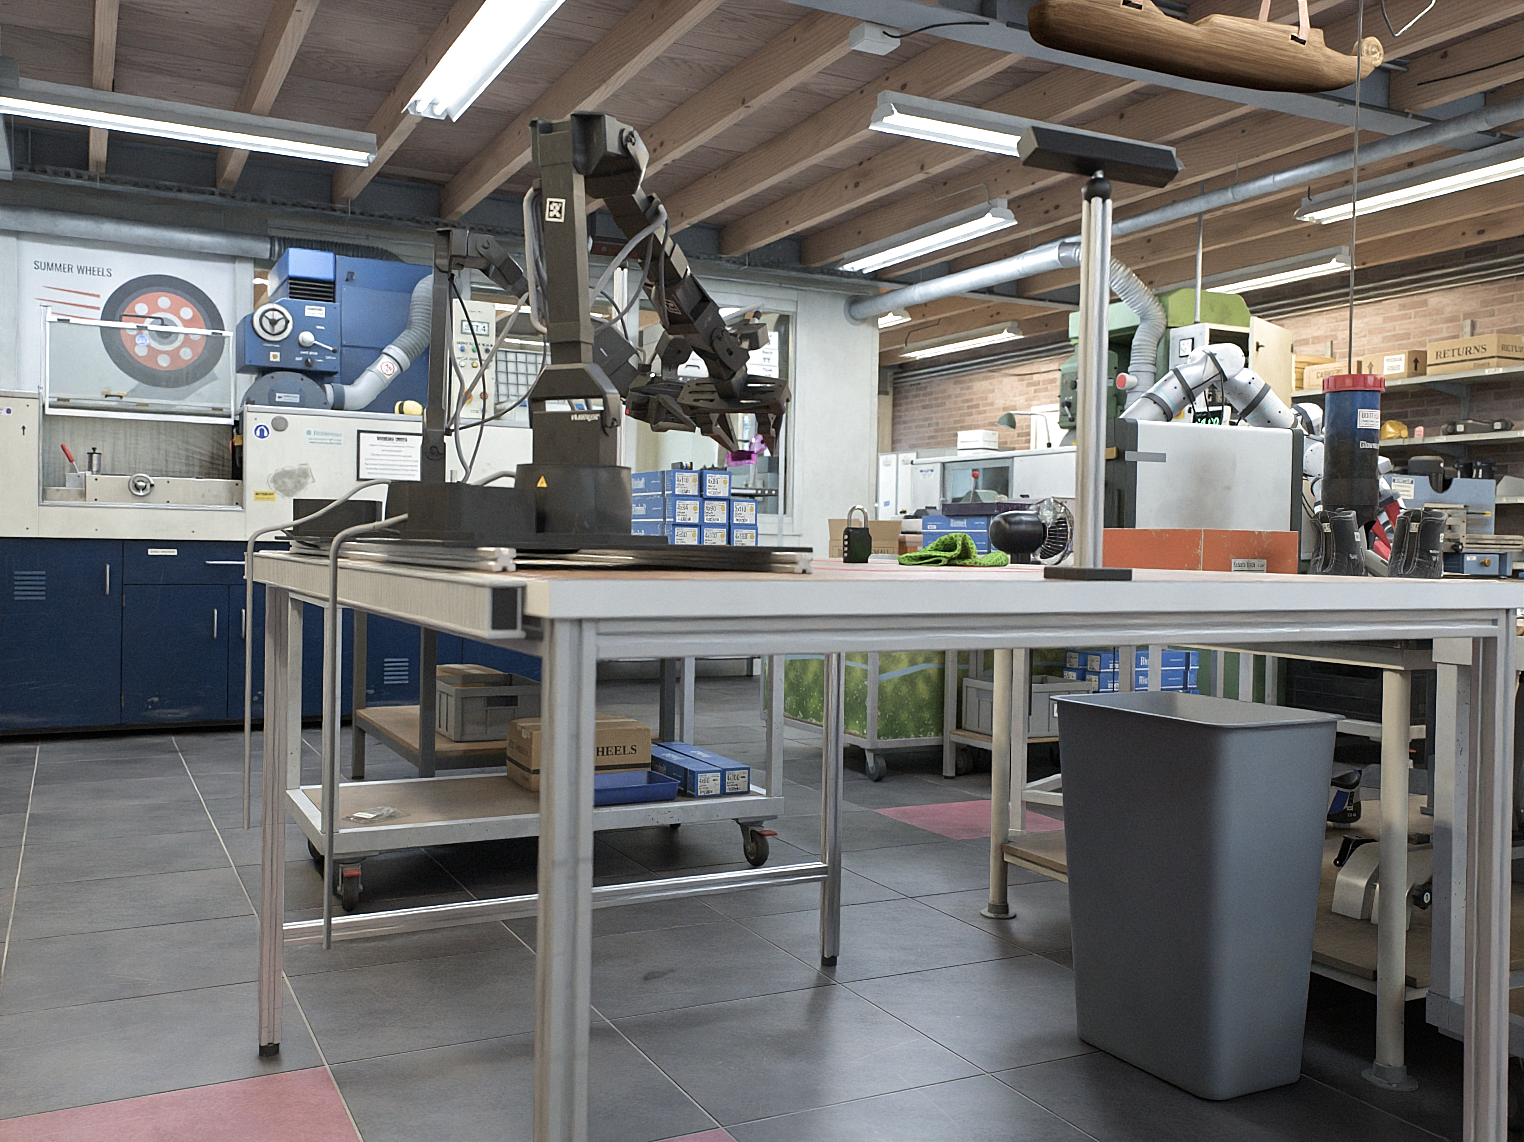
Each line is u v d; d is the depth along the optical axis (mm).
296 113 6493
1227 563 2665
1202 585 1305
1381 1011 2293
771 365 8507
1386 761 2284
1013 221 7100
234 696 5981
